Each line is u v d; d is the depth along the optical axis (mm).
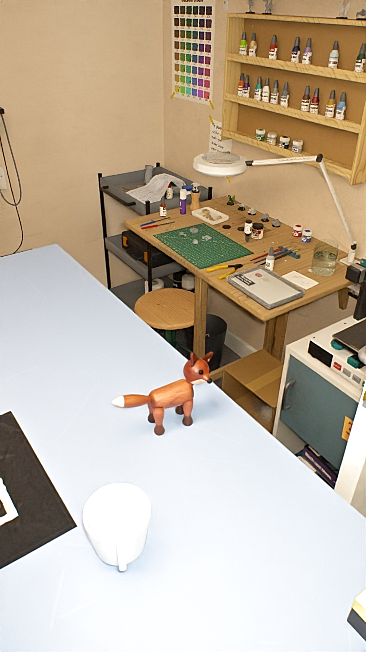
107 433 828
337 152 1554
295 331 2001
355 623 569
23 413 864
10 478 748
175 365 981
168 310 1870
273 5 1588
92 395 905
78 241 2356
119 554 569
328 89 1509
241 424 849
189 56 2013
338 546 663
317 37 1484
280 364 1977
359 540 671
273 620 584
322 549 659
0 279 1263
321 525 689
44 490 731
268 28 1627
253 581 622
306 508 712
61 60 1930
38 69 1898
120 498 653
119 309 1151
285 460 785
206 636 568
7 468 763
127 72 2105
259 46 1683
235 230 1797
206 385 933
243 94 1745
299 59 1563
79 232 2336
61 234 2287
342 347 1276
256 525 688
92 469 765
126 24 2008
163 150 2388
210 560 645
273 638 567
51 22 1847
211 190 2073
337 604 600
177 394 803
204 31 1894
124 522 671
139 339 1053
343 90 1467
